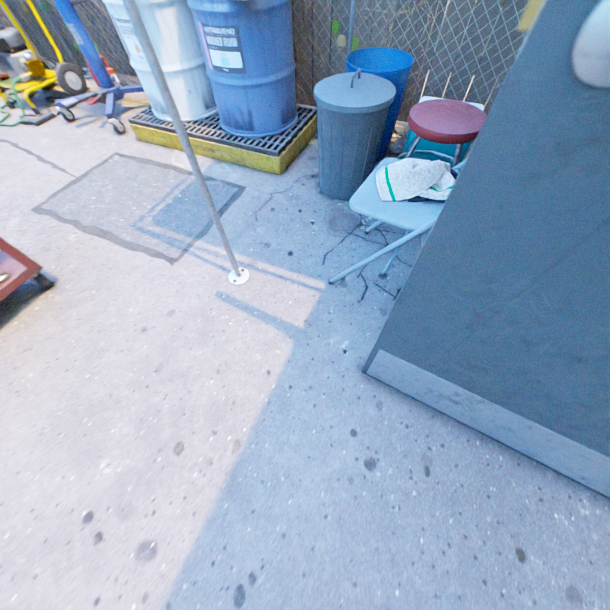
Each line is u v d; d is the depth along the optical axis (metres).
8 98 2.628
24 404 1.042
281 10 1.378
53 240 1.532
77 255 1.463
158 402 1.032
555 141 0.272
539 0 0.222
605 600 0.720
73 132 2.216
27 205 1.712
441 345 0.646
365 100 1.186
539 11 0.223
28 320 1.248
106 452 0.945
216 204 1.661
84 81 2.575
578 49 0.219
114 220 1.609
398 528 0.812
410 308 0.597
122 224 1.588
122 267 1.406
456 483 0.867
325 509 0.841
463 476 0.877
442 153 1.625
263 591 0.748
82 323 1.231
